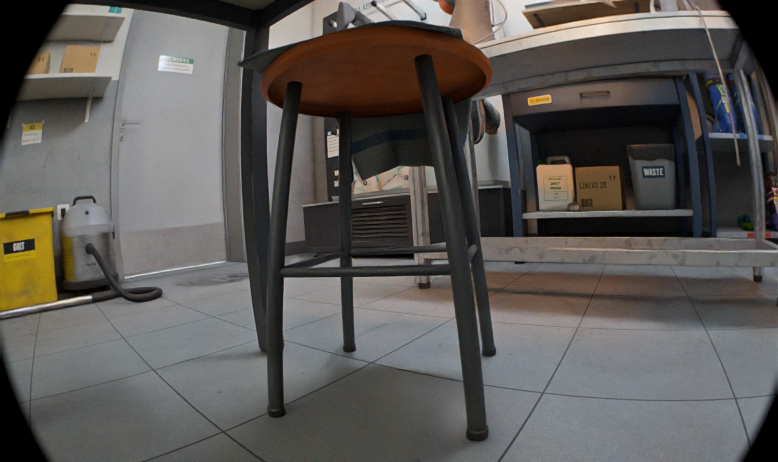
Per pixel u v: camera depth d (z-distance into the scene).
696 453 0.226
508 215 1.762
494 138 1.963
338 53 0.408
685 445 0.247
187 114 2.267
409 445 0.372
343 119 0.599
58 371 0.472
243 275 1.832
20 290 0.927
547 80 1.173
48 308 0.961
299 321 0.924
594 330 0.662
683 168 1.411
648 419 0.322
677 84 1.056
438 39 0.354
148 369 0.567
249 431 0.398
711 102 1.085
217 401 0.473
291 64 0.375
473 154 1.458
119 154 1.857
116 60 1.542
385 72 0.494
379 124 0.686
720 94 1.012
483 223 1.783
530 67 1.118
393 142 0.710
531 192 2.022
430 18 2.072
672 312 0.667
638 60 0.908
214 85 2.425
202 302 1.187
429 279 1.248
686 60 0.790
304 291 1.326
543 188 1.734
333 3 2.724
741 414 0.242
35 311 0.902
